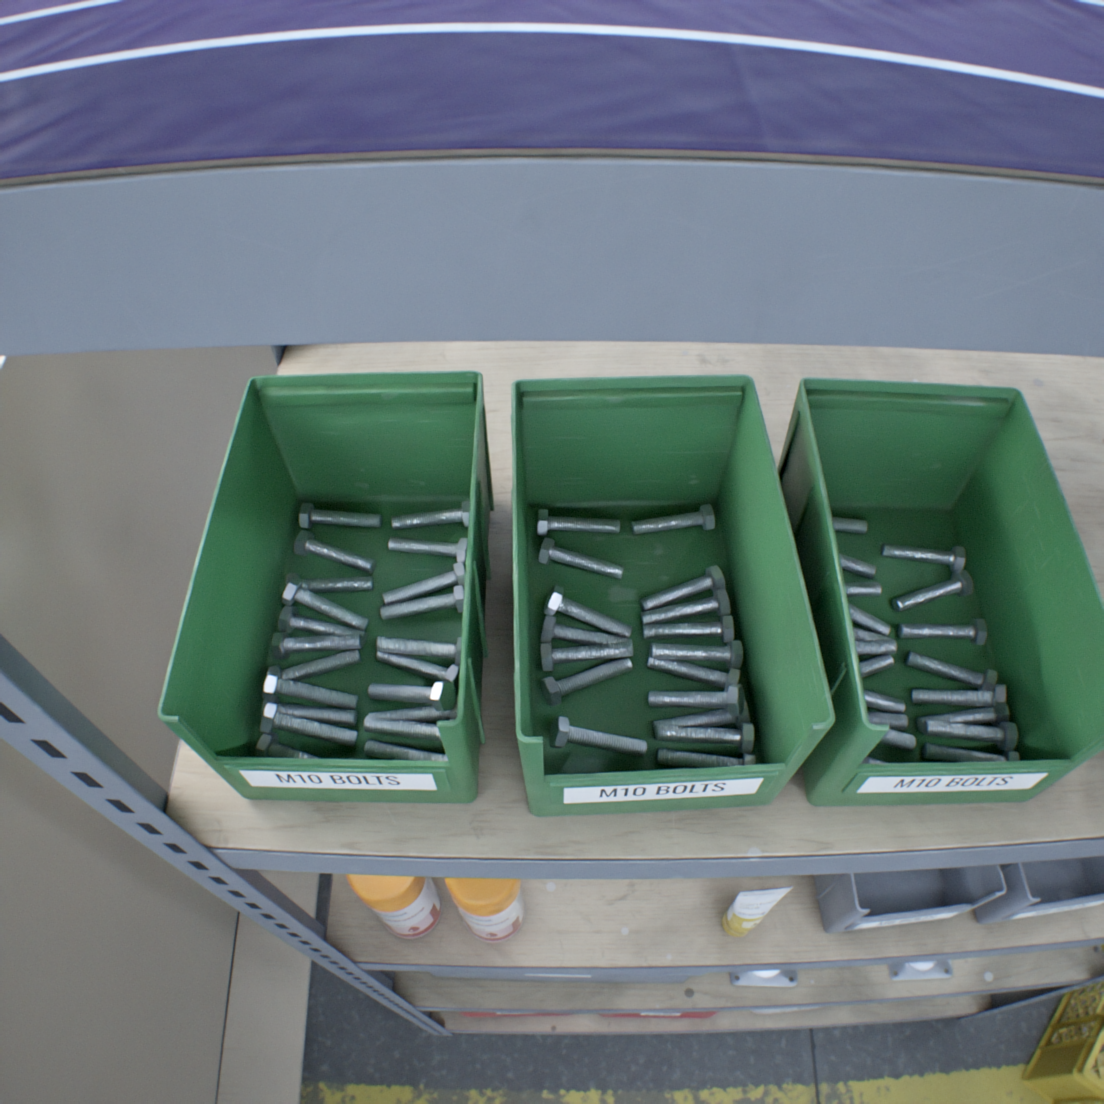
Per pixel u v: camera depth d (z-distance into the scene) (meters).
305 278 0.155
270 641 0.555
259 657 0.535
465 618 0.428
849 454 0.579
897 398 0.528
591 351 0.723
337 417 0.560
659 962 0.824
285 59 0.155
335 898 0.862
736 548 0.569
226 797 0.499
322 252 0.150
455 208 0.143
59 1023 0.593
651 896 0.863
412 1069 1.552
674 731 0.501
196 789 0.501
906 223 0.143
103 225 0.144
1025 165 0.133
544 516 0.595
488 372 0.709
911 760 0.505
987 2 0.178
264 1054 1.369
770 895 0.742
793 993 1.172
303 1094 1.519
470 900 0.698
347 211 0.143
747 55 0.154
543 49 0.155
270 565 0.561
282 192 0.140
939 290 0.155
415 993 1.178
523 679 0.433
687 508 0.620
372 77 0.149
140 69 0.156
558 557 0.583
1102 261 0.147
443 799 0.489
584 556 0.582
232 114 0.142
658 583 0.583
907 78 0.151
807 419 0.507
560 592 0.544
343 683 0.540
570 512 0.618
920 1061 1.538
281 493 0.586
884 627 0.549
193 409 0.929
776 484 0.478
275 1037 1.386
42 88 0.154
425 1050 1.573
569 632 0.547
